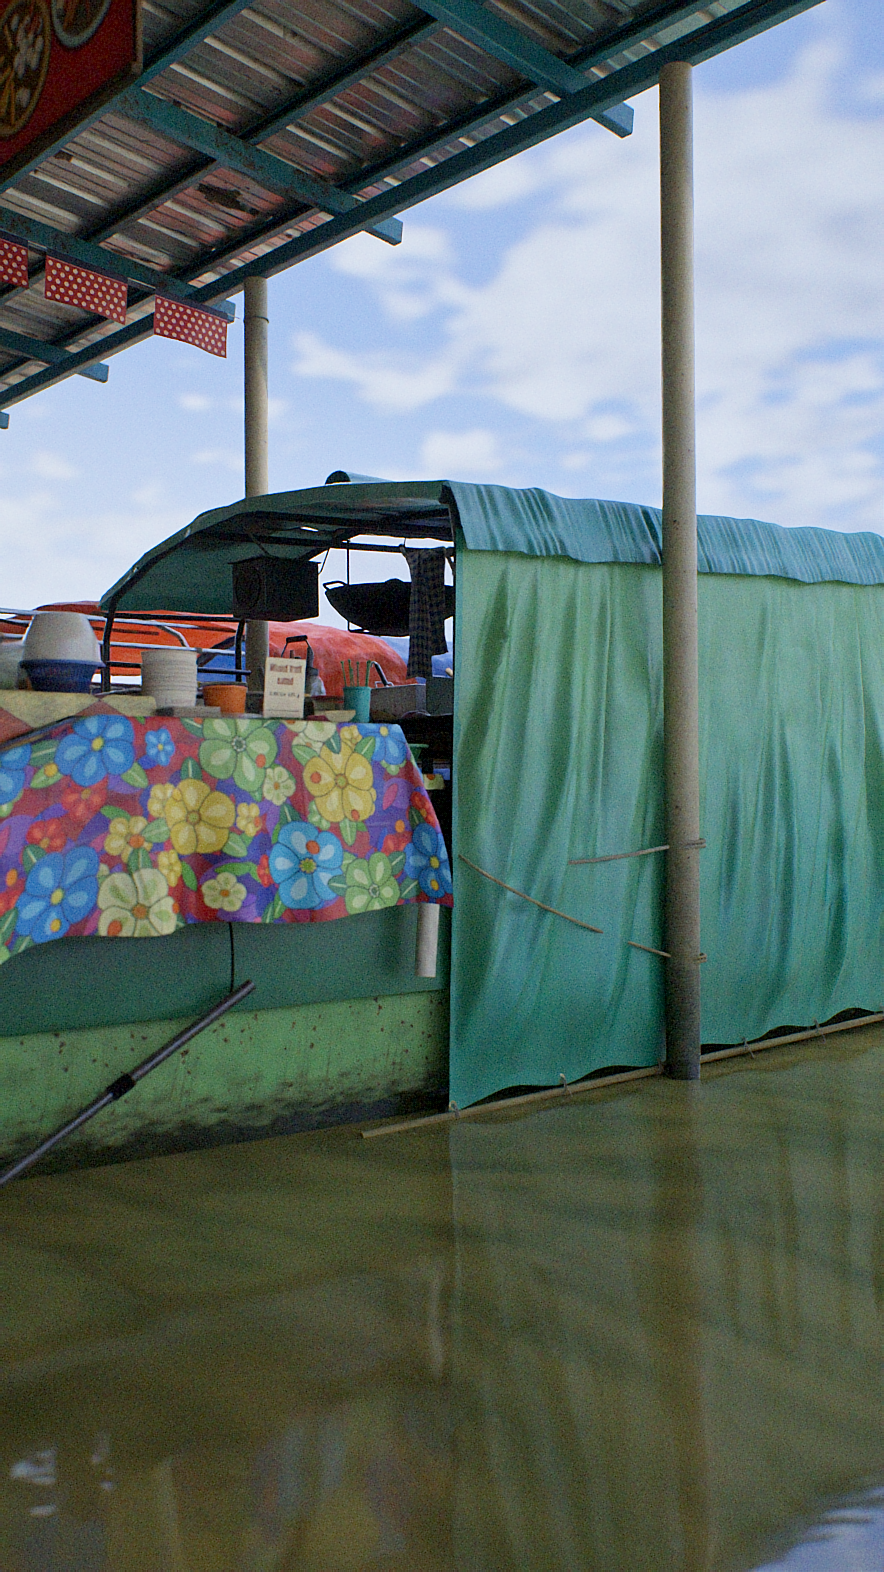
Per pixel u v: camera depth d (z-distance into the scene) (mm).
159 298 4956
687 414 3668
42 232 5184
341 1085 3148
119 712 2753
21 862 2451
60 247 5231
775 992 3958
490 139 4215
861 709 4347
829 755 4240
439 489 3336
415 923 3225
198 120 4396
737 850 3894
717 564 3939
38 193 5070
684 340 3669
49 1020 2692
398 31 3954
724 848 3901
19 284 4614
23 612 5777
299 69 4190
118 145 4737
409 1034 3252
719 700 3929
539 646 3425
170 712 2708
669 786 3670
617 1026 3609
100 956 2765
